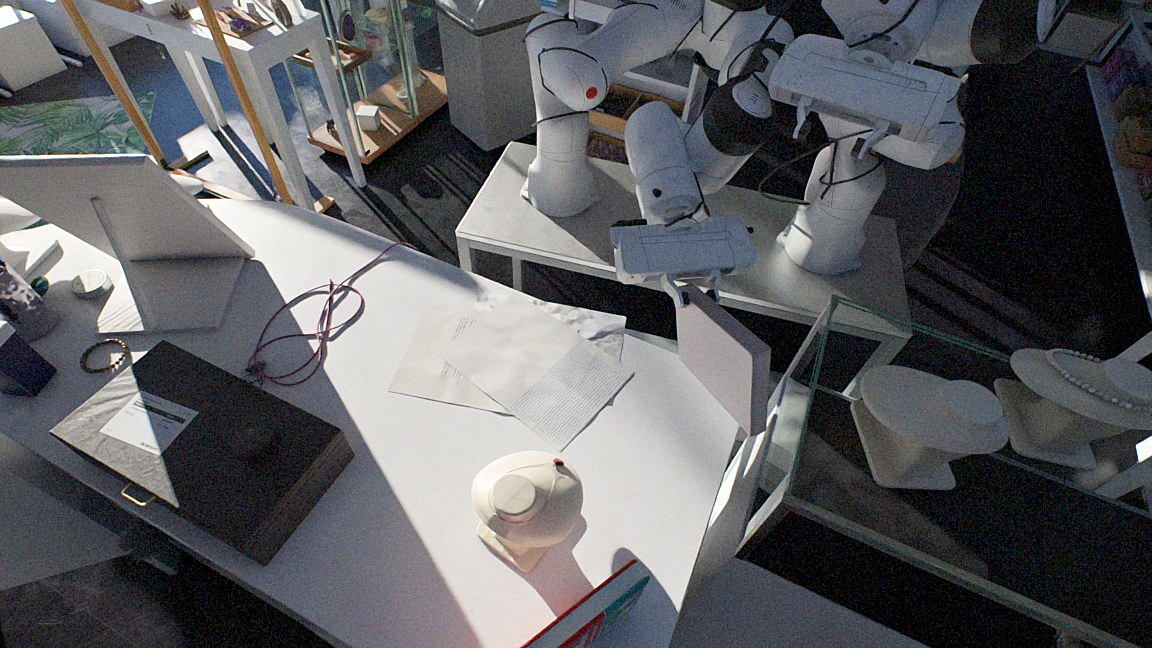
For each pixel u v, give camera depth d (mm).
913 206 2041
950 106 961
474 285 1146
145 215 953
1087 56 3879
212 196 2625
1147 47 3108
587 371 1024
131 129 2913
